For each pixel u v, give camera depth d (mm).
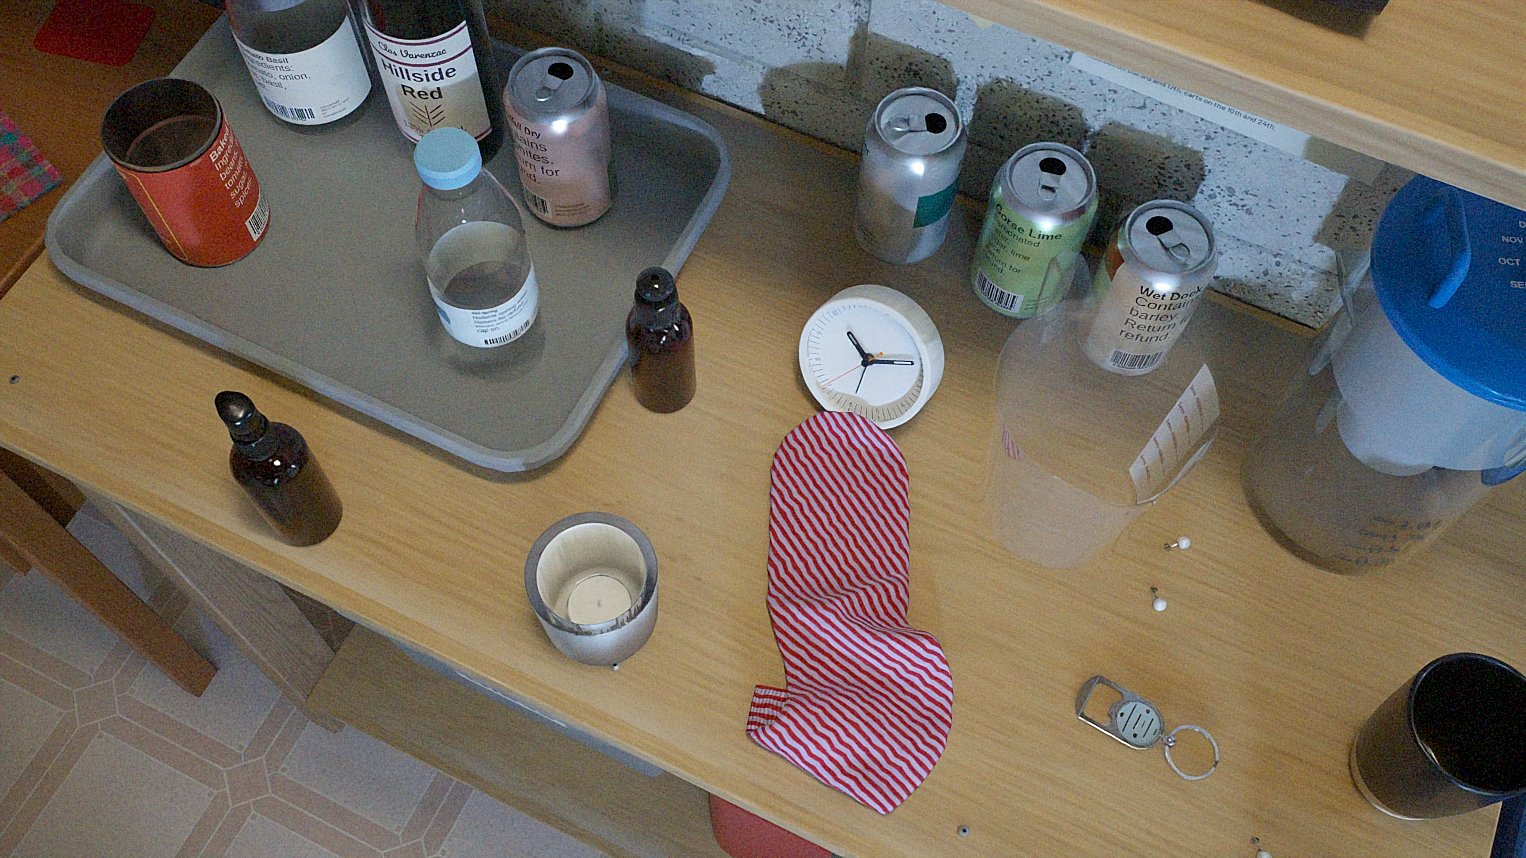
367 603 849
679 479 889
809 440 898
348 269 956
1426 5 530
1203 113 829
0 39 1195
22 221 1109
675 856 1482
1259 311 952
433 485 886
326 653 1557
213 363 925
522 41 1056
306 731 1681
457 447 855
